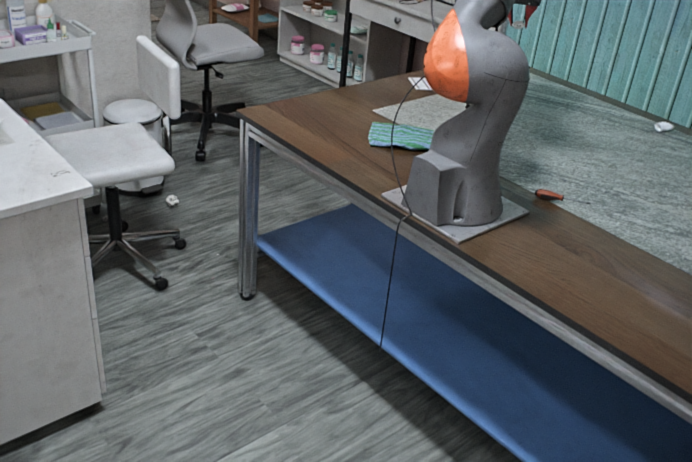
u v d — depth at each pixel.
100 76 3.152
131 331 2.446
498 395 1.988
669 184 2.084
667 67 2.494
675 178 2.123
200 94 4.329
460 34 1.620
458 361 2.096
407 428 2.173
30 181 1.733
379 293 2.351
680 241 1.803
